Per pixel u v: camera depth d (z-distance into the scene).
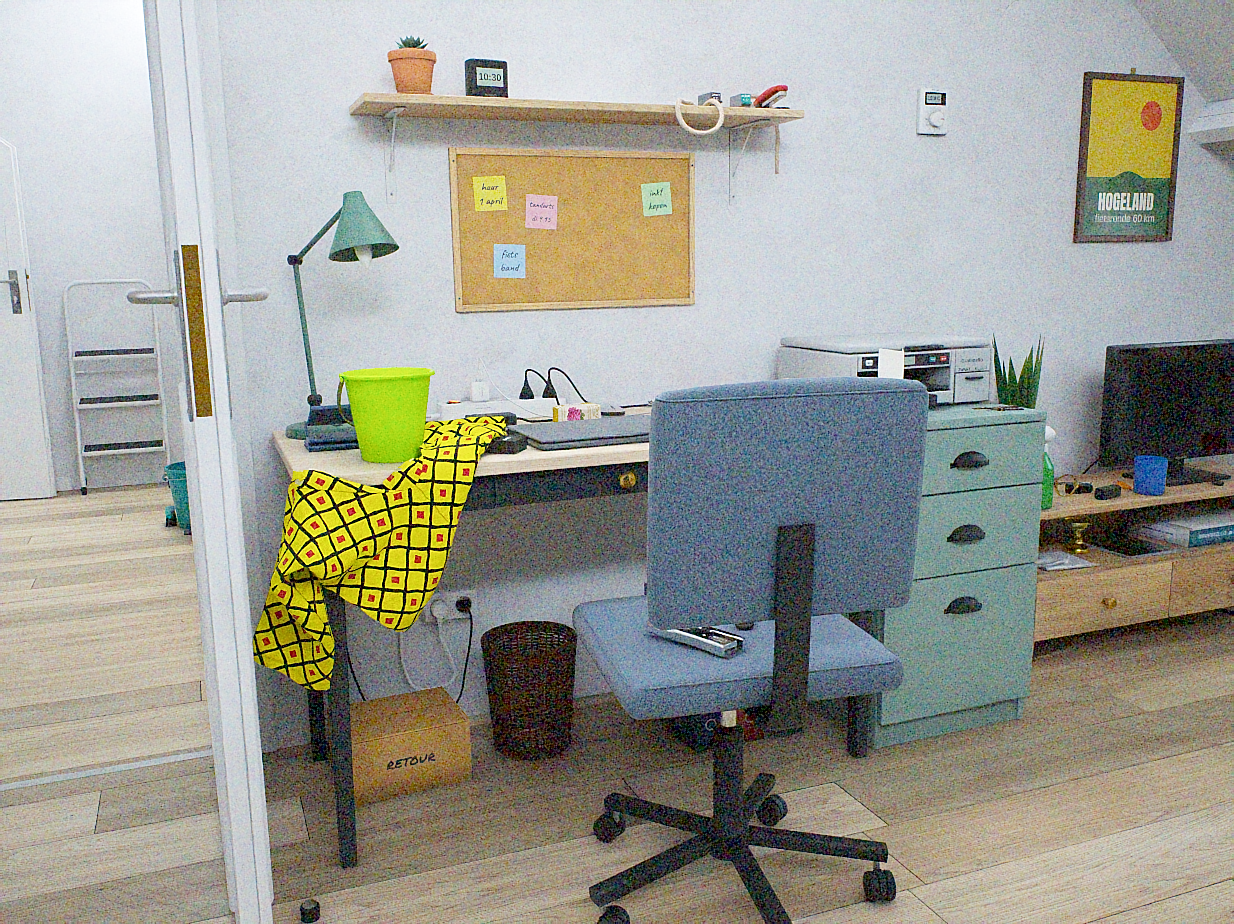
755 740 2.451
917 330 2.901
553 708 2.359
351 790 1.935
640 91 2.502
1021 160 2.931
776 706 1.528
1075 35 2.927
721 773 1.807
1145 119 3.051
